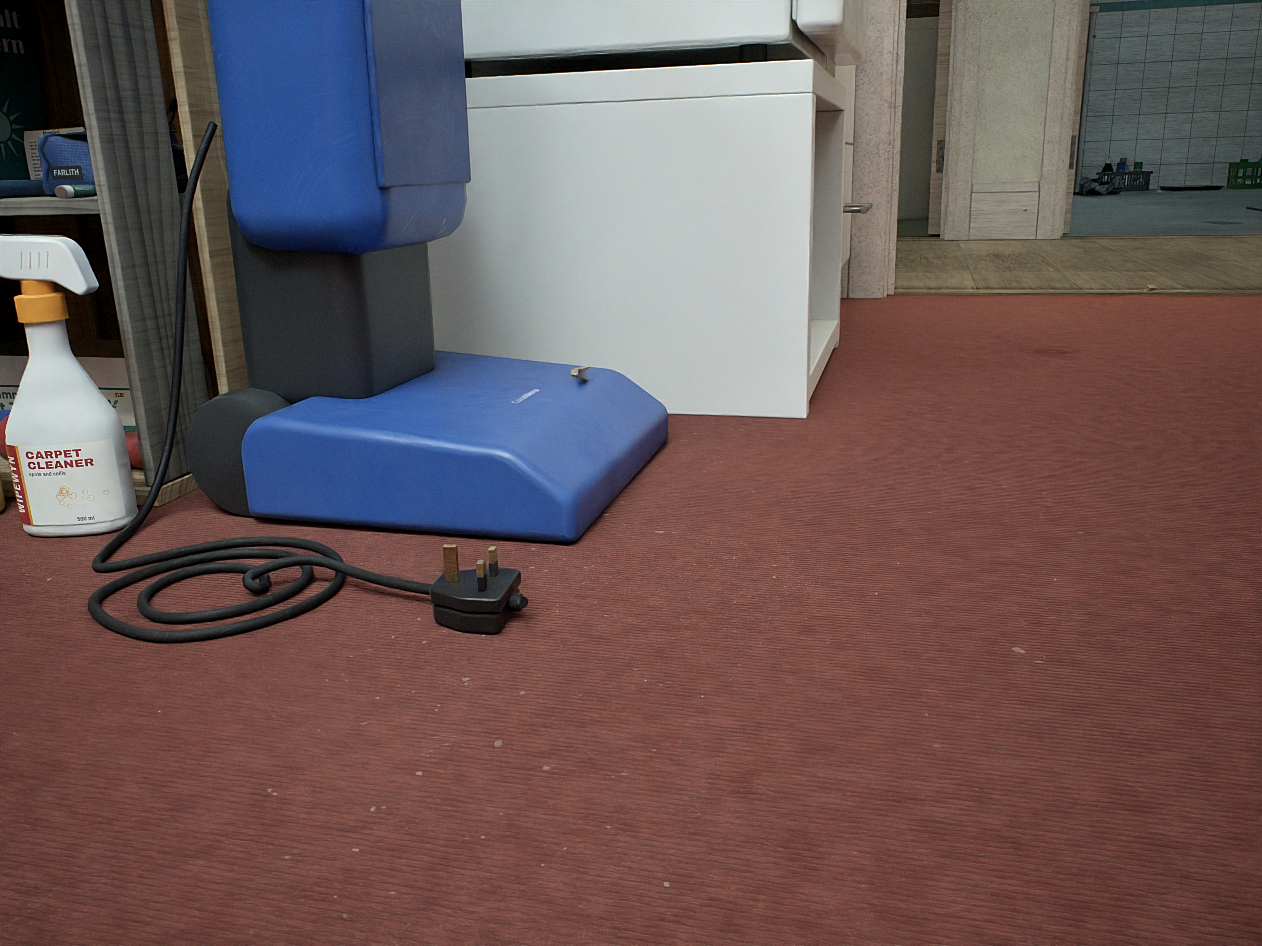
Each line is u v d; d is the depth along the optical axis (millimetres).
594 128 1060
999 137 3150
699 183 1048
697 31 1018
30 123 1066
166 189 853
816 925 371
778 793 449
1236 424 1016
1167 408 1086
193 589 689
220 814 446
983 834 418
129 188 813
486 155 1098
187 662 586
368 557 737
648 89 1036
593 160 1070
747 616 623
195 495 892
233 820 442
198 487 909
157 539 787
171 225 861
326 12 732
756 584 669
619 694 536
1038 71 3074
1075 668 549
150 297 841
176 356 839
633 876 399
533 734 501
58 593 690
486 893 392
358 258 819
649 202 1067
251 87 760
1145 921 368
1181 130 6461
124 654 598
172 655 595
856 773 461
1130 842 410
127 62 805
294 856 417
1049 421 1048
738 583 672
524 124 1078
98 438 781
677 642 592
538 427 797
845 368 1340
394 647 597
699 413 1117
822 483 872
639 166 1059
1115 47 6428
